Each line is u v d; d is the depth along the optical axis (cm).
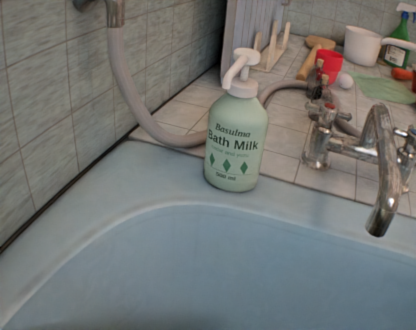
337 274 48.5
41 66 37.8
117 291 49.1
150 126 52.4
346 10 132.6
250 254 52.2
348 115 54.0
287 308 54.4
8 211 38.2
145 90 65.4
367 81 103.2
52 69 39.9
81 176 52.0
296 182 55.3
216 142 48.3
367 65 118.2
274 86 83.7
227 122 45.9
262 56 108.5
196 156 59.7
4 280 33.9
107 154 57.2
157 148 60.0
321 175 57.3
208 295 58.0
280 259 50.9
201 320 61.5
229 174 49.9
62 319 39.3
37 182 42.8
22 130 37.8
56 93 42.0
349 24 135.3
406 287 44.7
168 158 57.8
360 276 47.2
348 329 52.0
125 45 54.2
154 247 51.1
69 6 38.7
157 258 52.4
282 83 86.2
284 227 48.8
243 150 47.5
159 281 54.8
